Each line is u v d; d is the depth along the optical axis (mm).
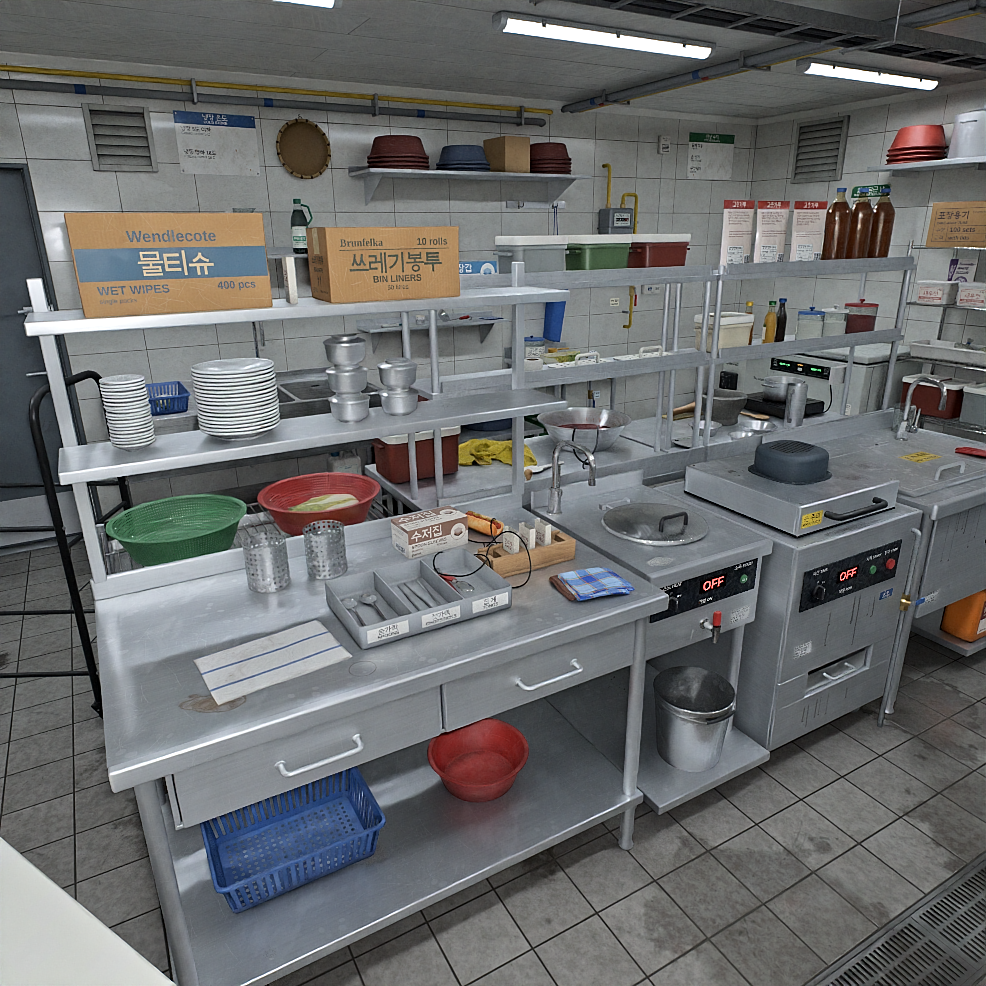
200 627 1719
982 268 4690
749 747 2342
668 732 2223
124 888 2027
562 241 2331
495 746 2234
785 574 2176
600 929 1890
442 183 4803
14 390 4039
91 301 1454
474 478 2742
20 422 4097
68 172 3793
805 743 2565
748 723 2426
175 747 1316
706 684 2354
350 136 4432
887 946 1837
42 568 4005
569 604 1804
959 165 4510
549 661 1718
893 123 5019
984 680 2909
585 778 2134
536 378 2365
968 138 4326
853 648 2437
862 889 1995
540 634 1671
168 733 1353
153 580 1907
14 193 3786
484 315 5232
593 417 3273
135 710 1420
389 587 1782
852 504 2289
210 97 3949
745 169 6052
